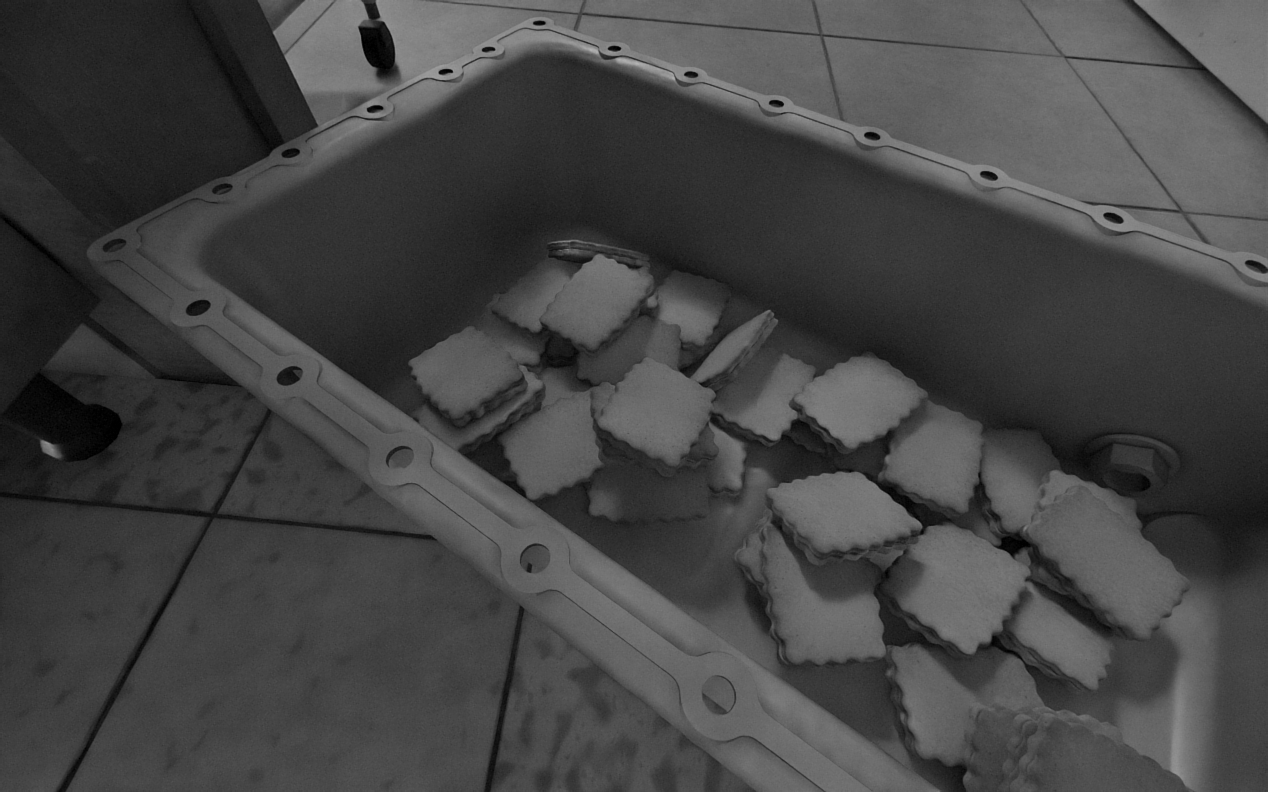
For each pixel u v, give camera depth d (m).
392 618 0.286
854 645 0.239
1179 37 0.703
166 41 0.242
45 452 0.320
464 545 0.155
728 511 0.310
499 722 0.263
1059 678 0.250
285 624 0.282
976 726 0.228
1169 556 0.307
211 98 0.269
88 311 0.283
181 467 0.328
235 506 0.316
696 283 0.387
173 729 0.254
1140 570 0.260
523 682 0.272
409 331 0.367
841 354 0.376
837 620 0.245
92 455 0.328
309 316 0.297
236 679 0.267
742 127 0.304
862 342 0.363
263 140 0.307
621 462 0.269
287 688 0.266
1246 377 0.246
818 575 0.257
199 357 0.342
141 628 0.278
